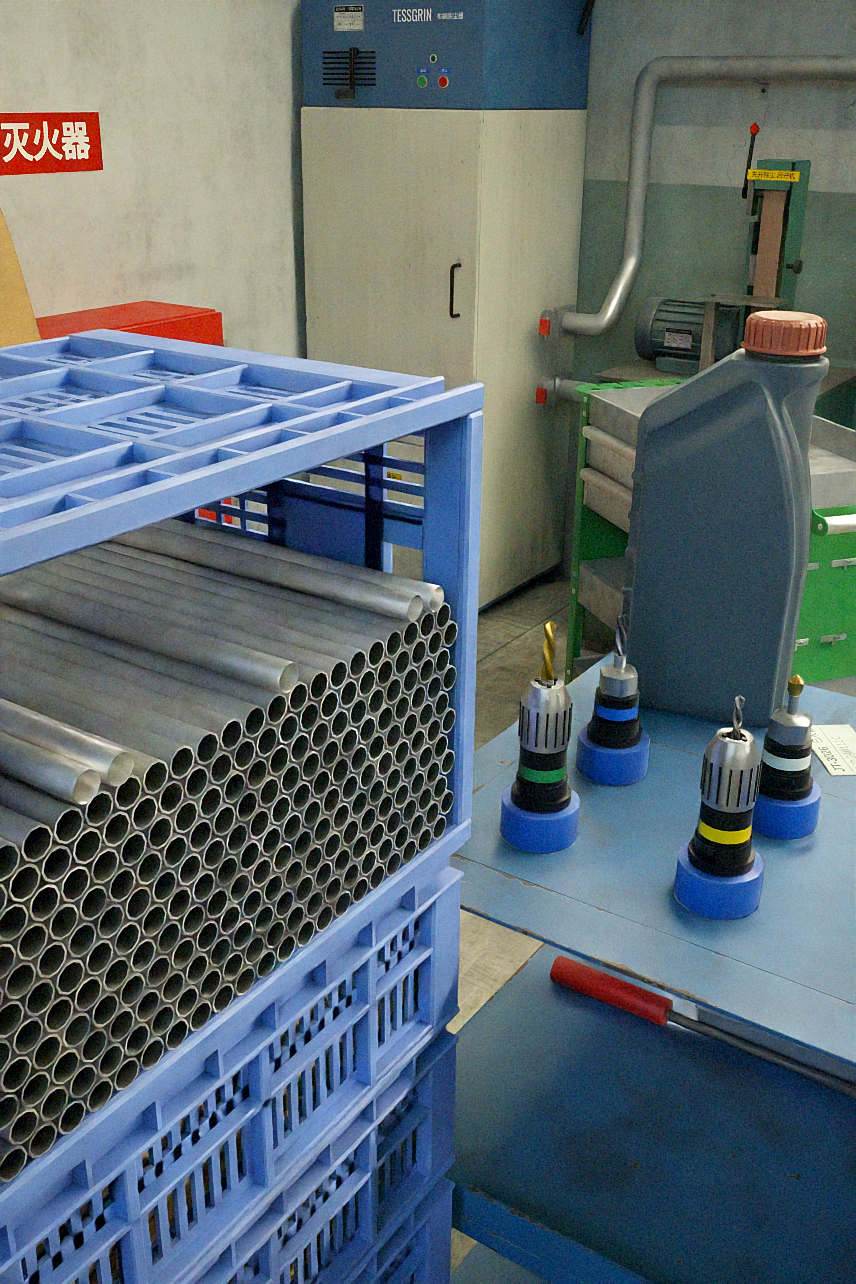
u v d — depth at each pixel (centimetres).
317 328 340.7
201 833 60.9
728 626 111.3
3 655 67.6
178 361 79.7
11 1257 56.2
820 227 312.9
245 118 312.1
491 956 216.9
